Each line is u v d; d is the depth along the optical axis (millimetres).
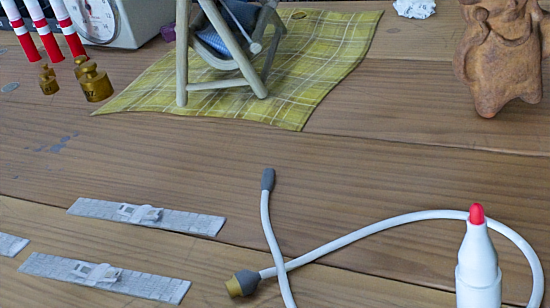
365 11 749
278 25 731
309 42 710
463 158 477
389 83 597
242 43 674
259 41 604
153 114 648
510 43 471
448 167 472
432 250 404
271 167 522
